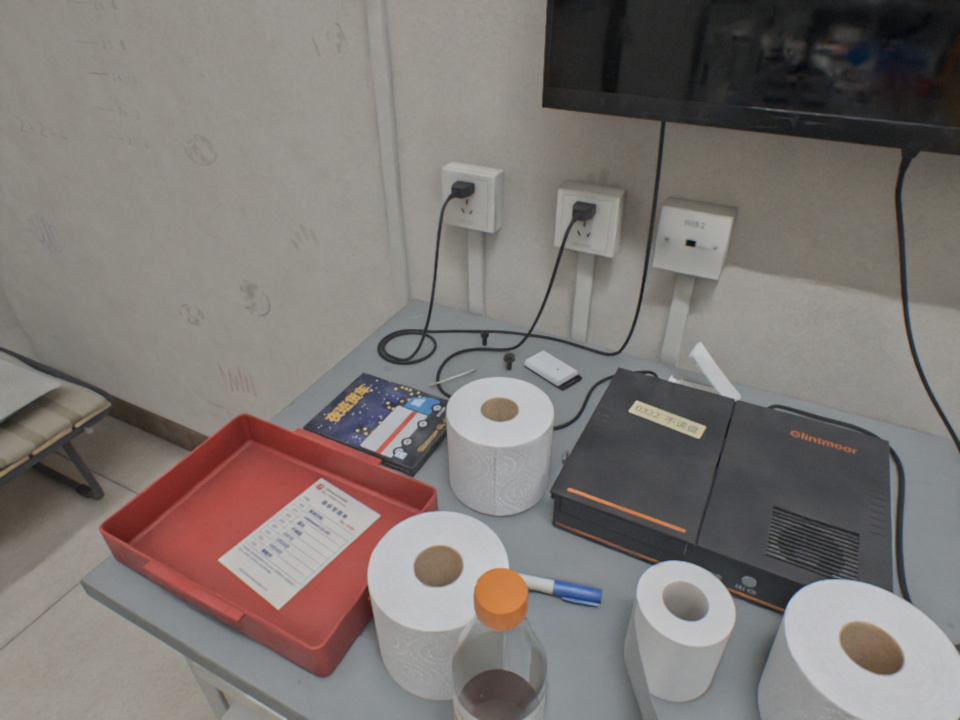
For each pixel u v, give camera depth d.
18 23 1.209
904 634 0.454
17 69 1.285
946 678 0.426
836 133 0.605
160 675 1.300
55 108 1.295
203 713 1.237
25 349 1.978
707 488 0.641
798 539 0.589
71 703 1.255
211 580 0.617
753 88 0.619
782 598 0.571
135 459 1.820
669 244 0.796
